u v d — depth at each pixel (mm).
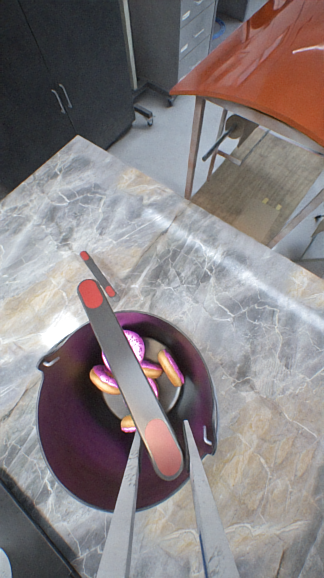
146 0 1684
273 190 1189
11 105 1207
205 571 89
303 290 617
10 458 514
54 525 471
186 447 142
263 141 1305
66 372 418
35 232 712
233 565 84
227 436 512
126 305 622
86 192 756
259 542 450
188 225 699
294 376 547
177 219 707
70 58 1301
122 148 2030
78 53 1319
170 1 1594
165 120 2127
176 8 1604
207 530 95
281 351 567
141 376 168
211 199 1185
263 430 513
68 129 1556
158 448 145
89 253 680
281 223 1122
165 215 714
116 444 436
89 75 1449
